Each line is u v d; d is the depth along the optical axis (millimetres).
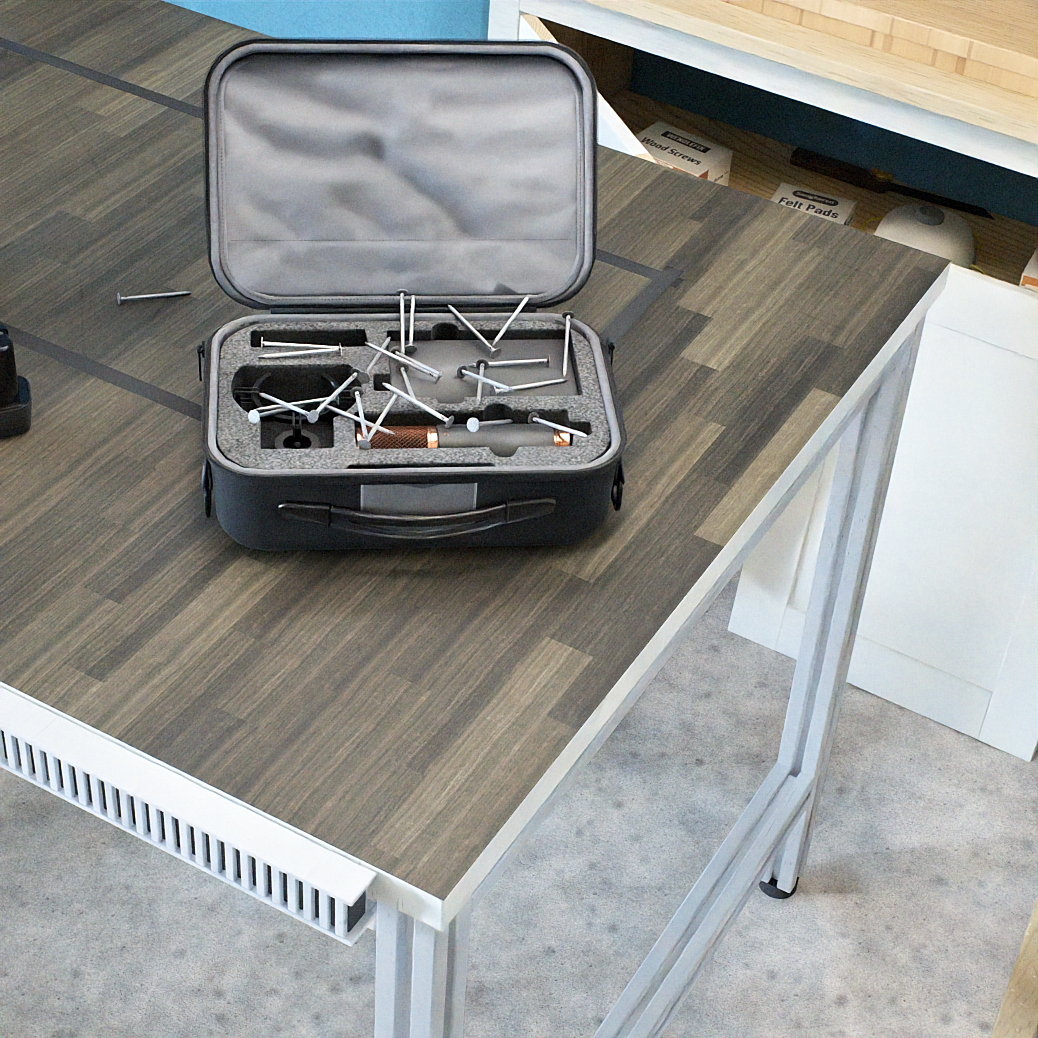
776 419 1722
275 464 1495
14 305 1788
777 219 1978
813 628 2202
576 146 1661
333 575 1535
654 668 1572
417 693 1442
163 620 1485
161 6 2259
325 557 1550
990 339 2473
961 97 2347
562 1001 2334
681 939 2145
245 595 1511
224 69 1616
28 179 1955
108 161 1990
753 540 1699
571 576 1549
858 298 1876
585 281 1673
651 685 2748
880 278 1906
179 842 1368
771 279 1893
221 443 1511
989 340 2474
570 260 1670
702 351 1795
